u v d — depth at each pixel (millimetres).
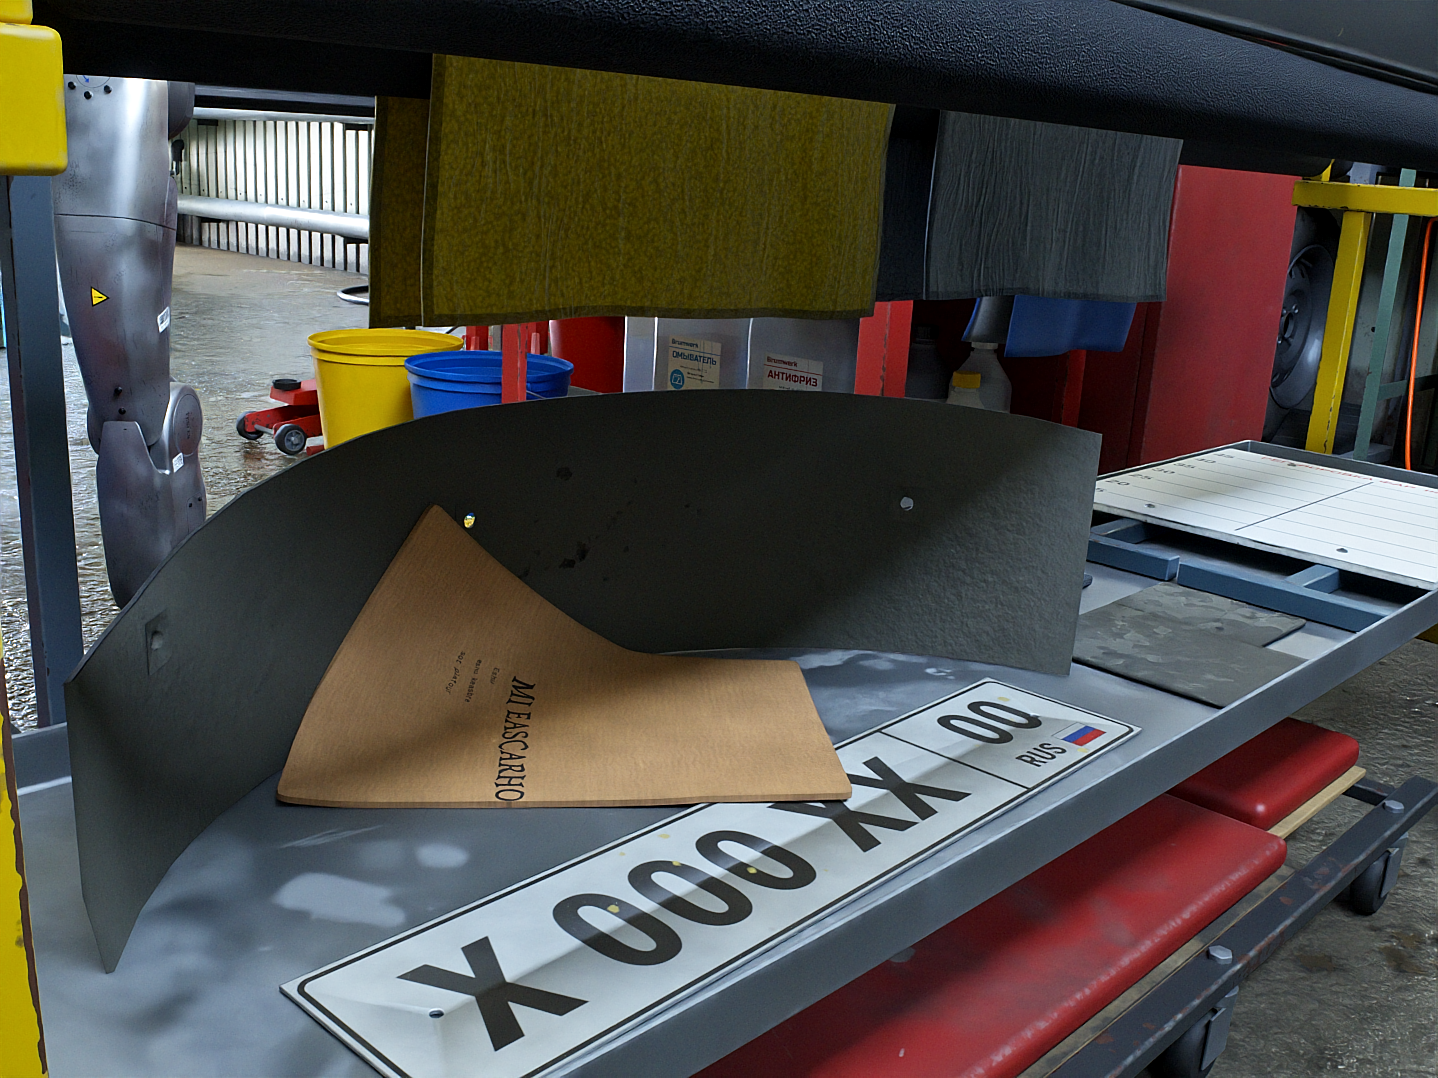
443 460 794
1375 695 1764
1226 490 1382
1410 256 3291
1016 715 842
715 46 400
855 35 434
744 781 721
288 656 715
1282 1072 992
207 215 7356
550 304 782
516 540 844
